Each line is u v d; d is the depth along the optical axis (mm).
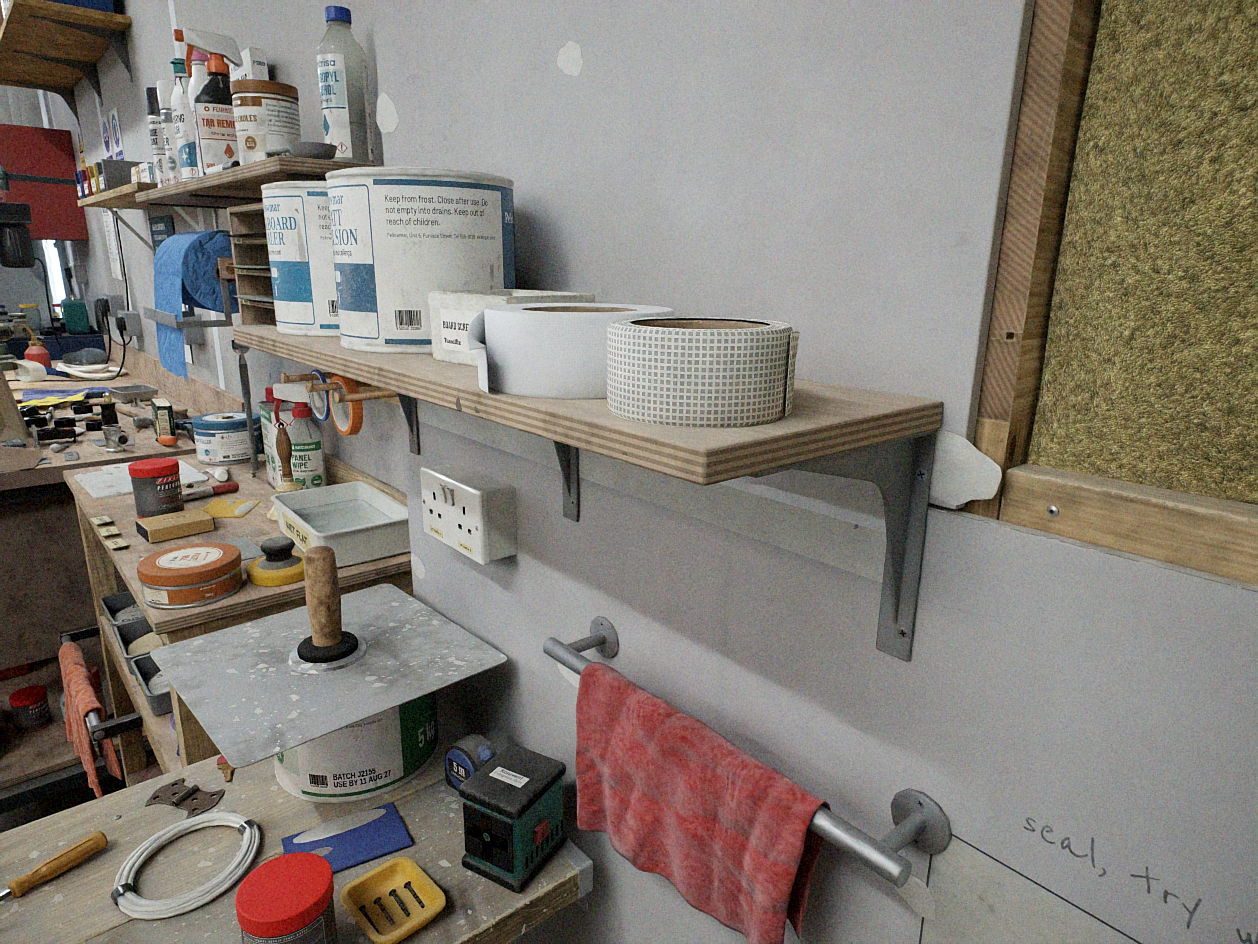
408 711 932
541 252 775
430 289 669
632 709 668
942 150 457
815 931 640
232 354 2002
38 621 1825
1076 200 440
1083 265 439
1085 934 469
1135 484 441
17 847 846
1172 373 414
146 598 1043
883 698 551
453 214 661
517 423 466
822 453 408
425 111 903
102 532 1311
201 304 1505
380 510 1343
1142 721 426
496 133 801
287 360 1677
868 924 596
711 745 606
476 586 1002
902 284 489
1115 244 422
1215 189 385
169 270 1539
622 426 395
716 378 386
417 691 864
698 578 677
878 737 560
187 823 862
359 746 901
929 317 479
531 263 791
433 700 988
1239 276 386
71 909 767
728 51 562
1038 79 424
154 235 2436
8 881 801
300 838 854
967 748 508
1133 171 410
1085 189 434
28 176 2544
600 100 673
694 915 761
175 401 2491
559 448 778
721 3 560
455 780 924
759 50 542
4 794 1833
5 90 3665
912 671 529
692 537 675
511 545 901
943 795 527
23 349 3337
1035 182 433
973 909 524
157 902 761
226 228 1857
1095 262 433
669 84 610
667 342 385
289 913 643
